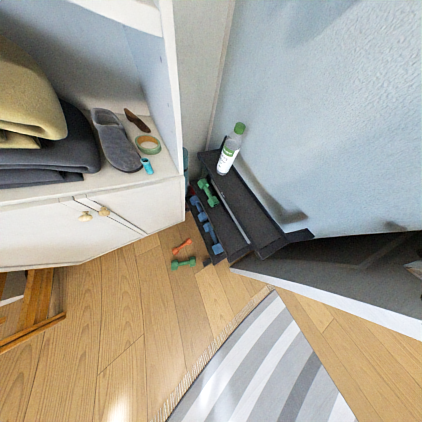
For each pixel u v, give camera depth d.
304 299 1.072
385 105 0.304
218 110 0.719
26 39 0.430
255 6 0.461
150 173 0.466
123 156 0.423
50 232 0.482
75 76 0.486
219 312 0.903
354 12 0.318
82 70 0.481
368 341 1.059
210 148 0.927
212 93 0.706
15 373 0.723
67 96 0.512
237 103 0.590
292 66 0.401
